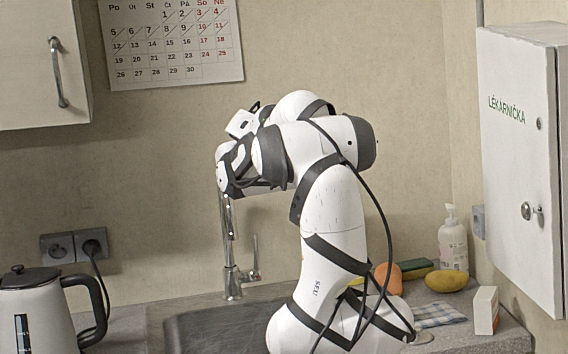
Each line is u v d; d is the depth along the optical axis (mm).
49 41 2208
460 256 2692
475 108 2582
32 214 2561
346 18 2684
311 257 1833
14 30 2184
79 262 2579
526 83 1778
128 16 2521
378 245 2841
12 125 2221
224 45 2600
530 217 1764
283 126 1875
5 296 2184
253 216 2721
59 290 2238
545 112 1710
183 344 2604
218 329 2626
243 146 2097
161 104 2594
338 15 2677
